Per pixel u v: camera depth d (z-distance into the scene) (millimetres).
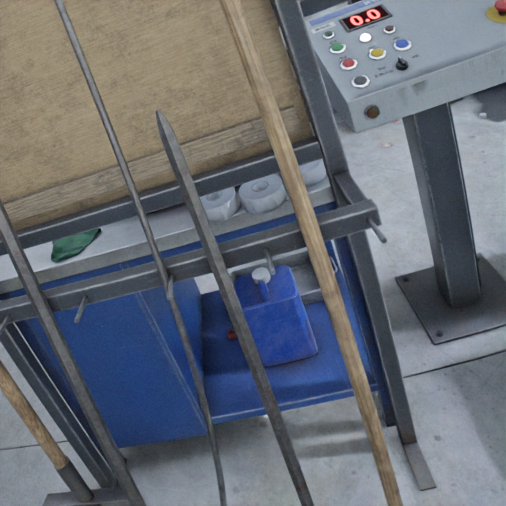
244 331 801
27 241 1044
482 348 1251
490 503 911
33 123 997
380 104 1056
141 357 1200
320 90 834
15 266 866
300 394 1201
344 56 1164
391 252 1750
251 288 1318
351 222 752
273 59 882
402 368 1315
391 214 1940
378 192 2110
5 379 951
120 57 922
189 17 877
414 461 1067
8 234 855
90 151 1002
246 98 916
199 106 934
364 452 1149
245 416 1229
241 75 901
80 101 965
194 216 779
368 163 2351
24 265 863
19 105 987
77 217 1007
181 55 904
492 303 1352
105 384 1253
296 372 1268
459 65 1000
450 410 1142
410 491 1015
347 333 757
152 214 1145
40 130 1001
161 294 1279
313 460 1189
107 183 1006
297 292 1239
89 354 1221
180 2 870
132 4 884
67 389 1281
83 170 1020
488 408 1099
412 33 1116
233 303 794
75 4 898
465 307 1386
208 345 1494
